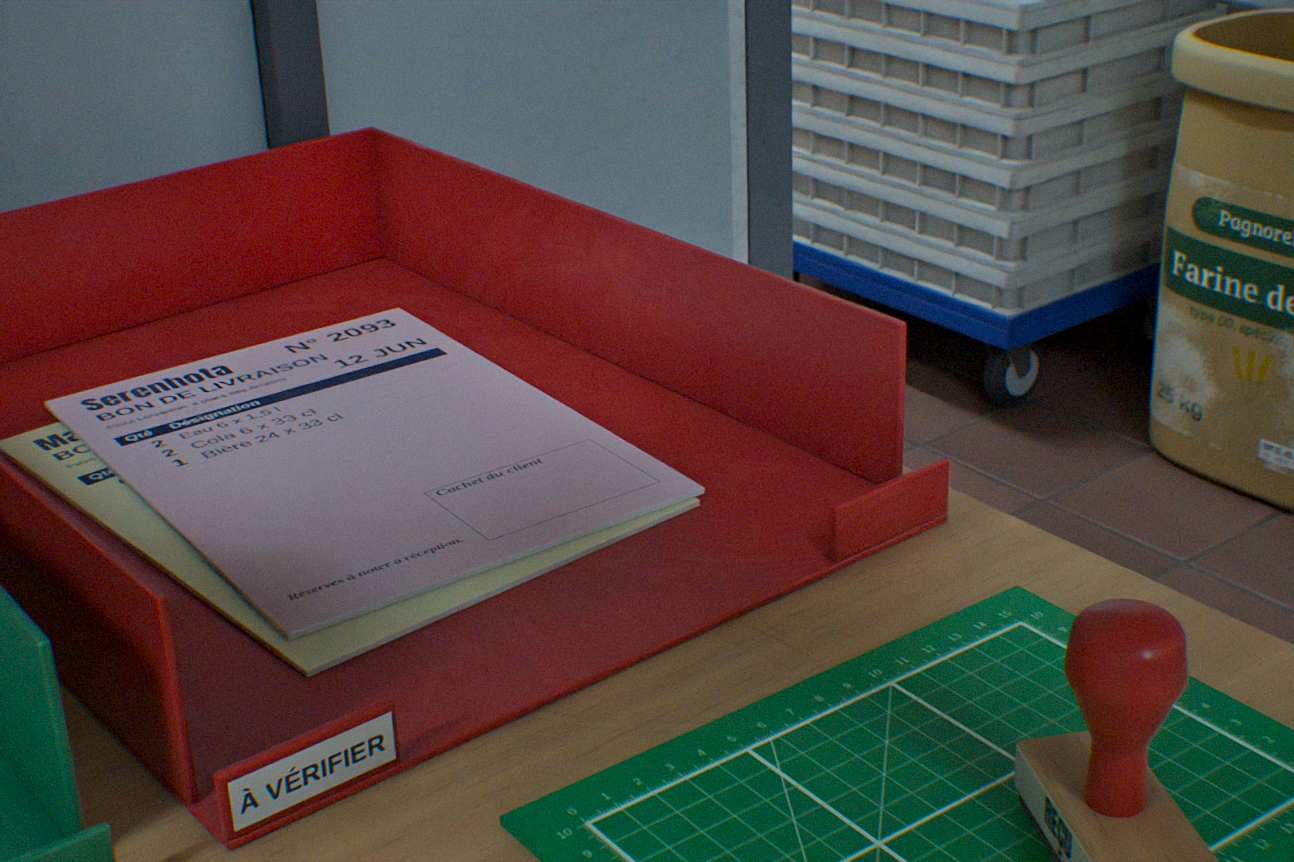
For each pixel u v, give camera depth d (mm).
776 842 453
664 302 687
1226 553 2139
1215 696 504
